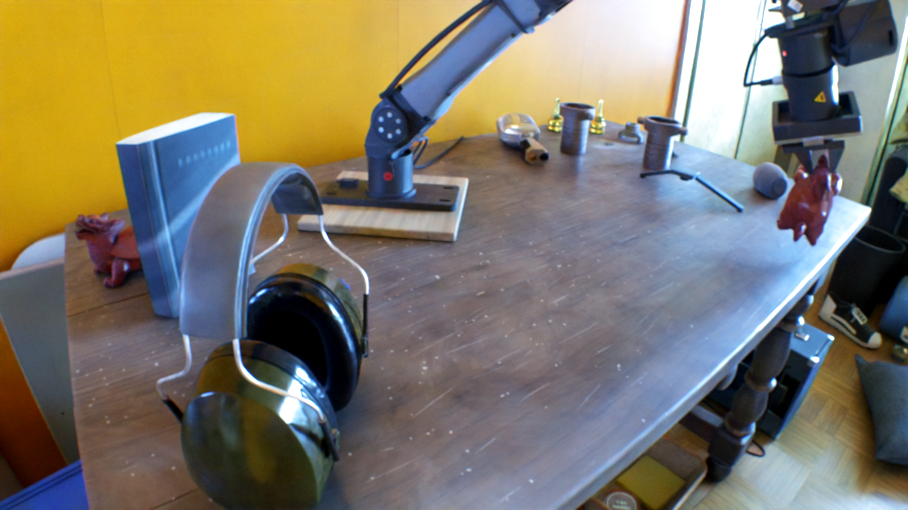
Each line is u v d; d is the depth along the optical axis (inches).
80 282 20.03
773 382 39.58
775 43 69.09
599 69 51.56
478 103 45.03
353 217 25.72
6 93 24.64
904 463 43.00
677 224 27.68
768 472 46.38
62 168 28.47
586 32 48.48
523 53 45.40
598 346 17.85
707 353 17.48
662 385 16.00
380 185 26.71
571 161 37.00
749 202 31.54
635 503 42.33
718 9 57.60
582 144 38.40
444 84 23.39
